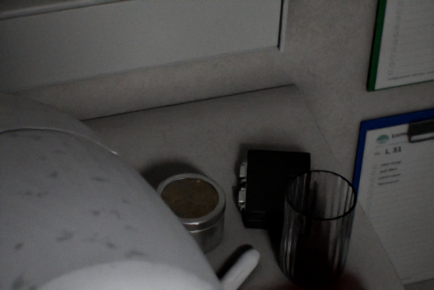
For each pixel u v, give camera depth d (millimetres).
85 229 350
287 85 1432
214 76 1391
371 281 1214
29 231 349
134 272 337
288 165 1295
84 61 1270
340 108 1481
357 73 1452
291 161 1299
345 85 1459
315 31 1391
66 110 1361
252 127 1374
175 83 1381
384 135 1524
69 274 333
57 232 348
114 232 351
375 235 1260
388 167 1563
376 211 1610
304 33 1388
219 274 1215
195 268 357
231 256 1233
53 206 359
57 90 1339
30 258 341
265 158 1301
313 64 1422
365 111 1497
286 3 1295
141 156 1334
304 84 1439
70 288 330
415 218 1643
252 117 1386
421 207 1632
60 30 1235
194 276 351
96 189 371
